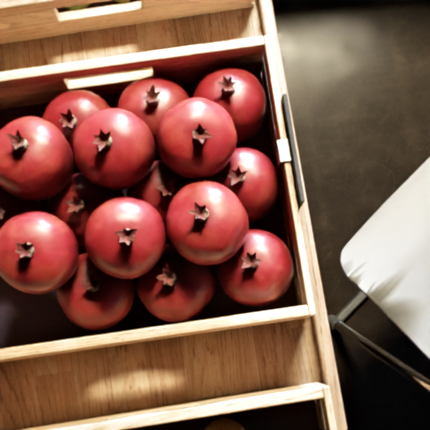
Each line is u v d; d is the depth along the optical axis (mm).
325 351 834
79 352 857
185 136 757
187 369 852
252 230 815
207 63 855
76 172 887
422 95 1741
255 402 758
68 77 837
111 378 851
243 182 805
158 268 794
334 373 830
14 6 837
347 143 1722
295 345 856
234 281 794
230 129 772
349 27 1772
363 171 1710
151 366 853
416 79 1748
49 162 761
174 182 808
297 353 854
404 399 1621
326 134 1727
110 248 740
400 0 1783
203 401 824
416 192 1276
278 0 1786
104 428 755
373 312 1654
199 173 772
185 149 759
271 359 853
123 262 744
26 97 879
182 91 842
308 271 781
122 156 755
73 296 788
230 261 798
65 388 850
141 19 915
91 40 923
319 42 1766
